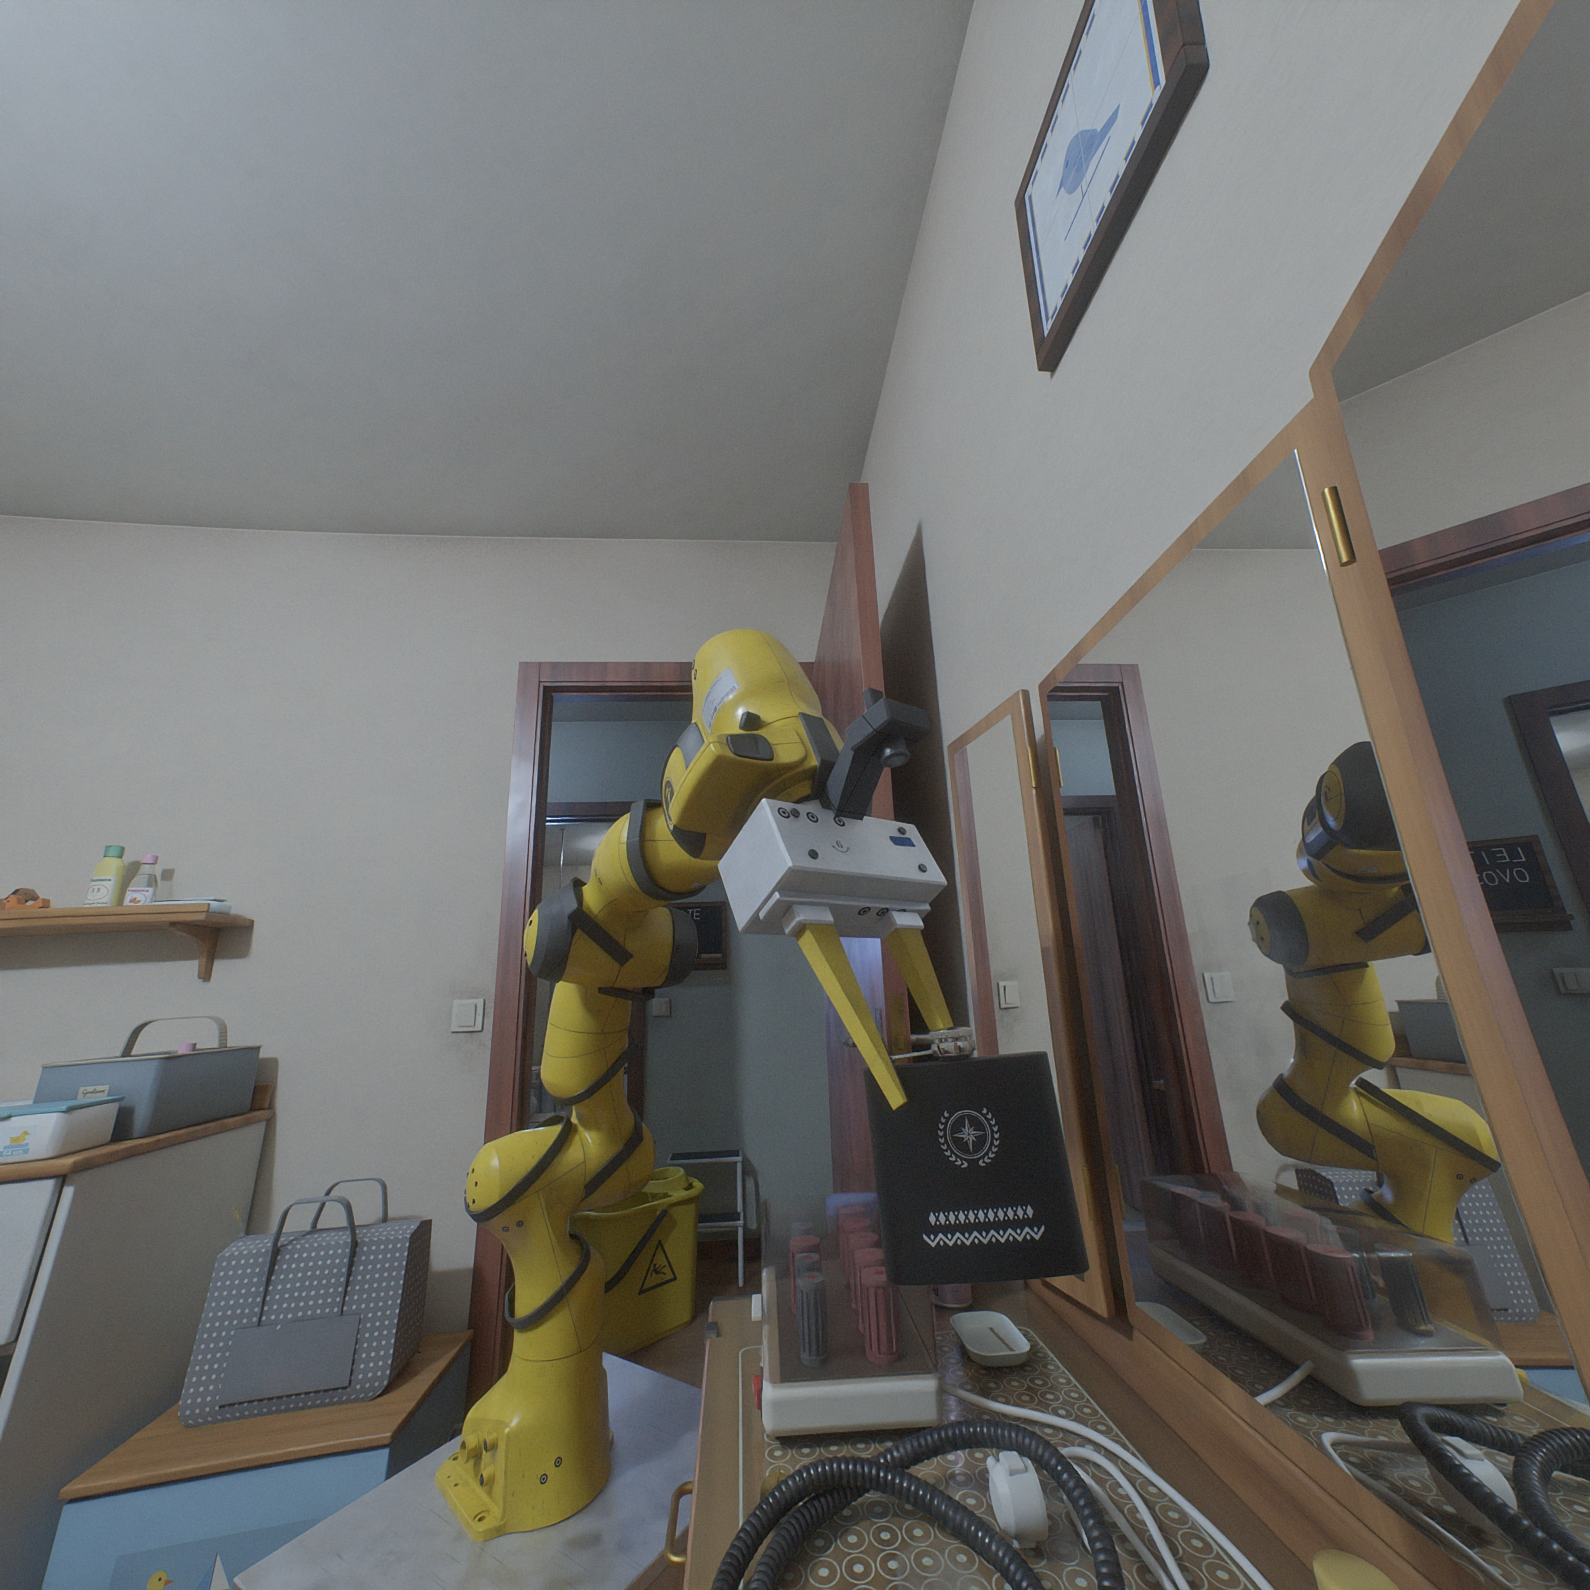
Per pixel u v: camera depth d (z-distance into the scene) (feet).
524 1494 2.572
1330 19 1.525
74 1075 4.649
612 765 11.866
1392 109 1.380
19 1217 4.018
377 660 6.783
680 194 4.283
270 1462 4.061
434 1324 5.409
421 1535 2.564
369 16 3.589
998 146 3.239
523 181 4.206
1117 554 2.253
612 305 4.916
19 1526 3.955
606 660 6.976
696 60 3.729
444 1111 5.792
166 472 6.324
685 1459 2.846
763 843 1.243
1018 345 3.005
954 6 3.596
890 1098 1.070
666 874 2.338
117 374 5.417
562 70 3.756
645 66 3.745
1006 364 3.134
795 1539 1.513
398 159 4.110
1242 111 1.749
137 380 5.460
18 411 5.753
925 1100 1.095
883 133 4.042
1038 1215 1.036
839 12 3.590
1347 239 1.453
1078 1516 1.454
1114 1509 1.592
